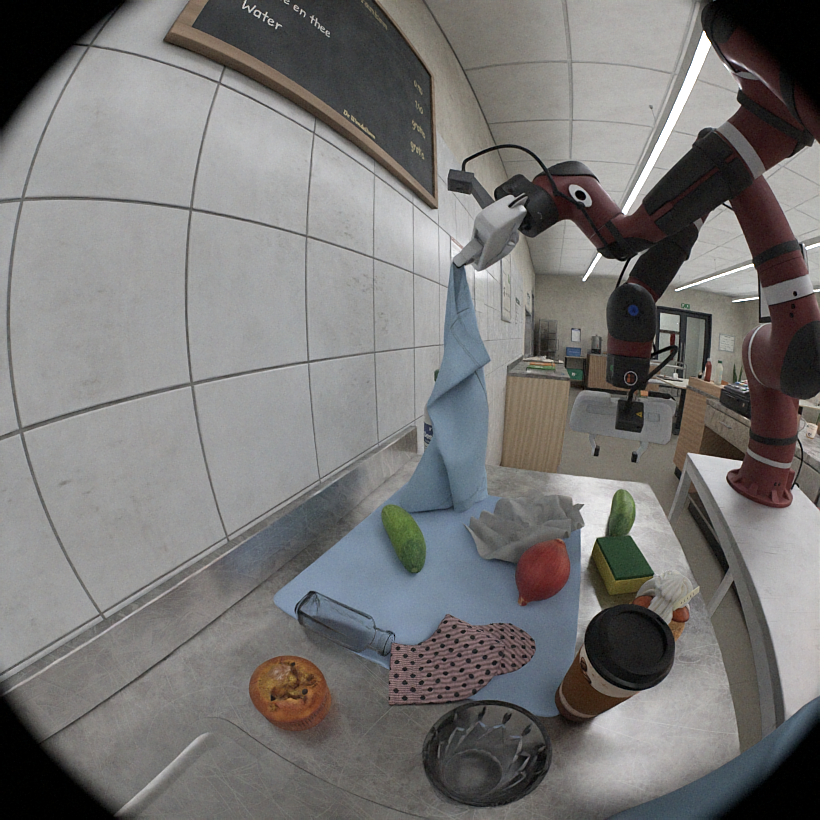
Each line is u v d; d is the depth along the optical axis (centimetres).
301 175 36.6
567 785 10.5
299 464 46.1
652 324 40.6
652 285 48.1
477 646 25.4
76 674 9.1
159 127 15.3
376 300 61.9
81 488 16.4
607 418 49.5
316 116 34.6
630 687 12.2
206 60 14.6
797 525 26.8
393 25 40.5
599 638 16.1
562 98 109.9
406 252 71.4
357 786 12.2
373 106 45.5
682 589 22.7
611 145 145.4
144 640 18.4
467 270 121.4
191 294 26.4
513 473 71.5
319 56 28.1
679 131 98.0
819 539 20.3
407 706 20.9
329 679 23.3
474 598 34.9
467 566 41.1
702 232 234.8
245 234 31.1
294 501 44.4
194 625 25.0
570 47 66.3
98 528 17.7
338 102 36.6
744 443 110.9
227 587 30.5
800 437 73.8
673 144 114.0
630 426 38.0
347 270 51.6
